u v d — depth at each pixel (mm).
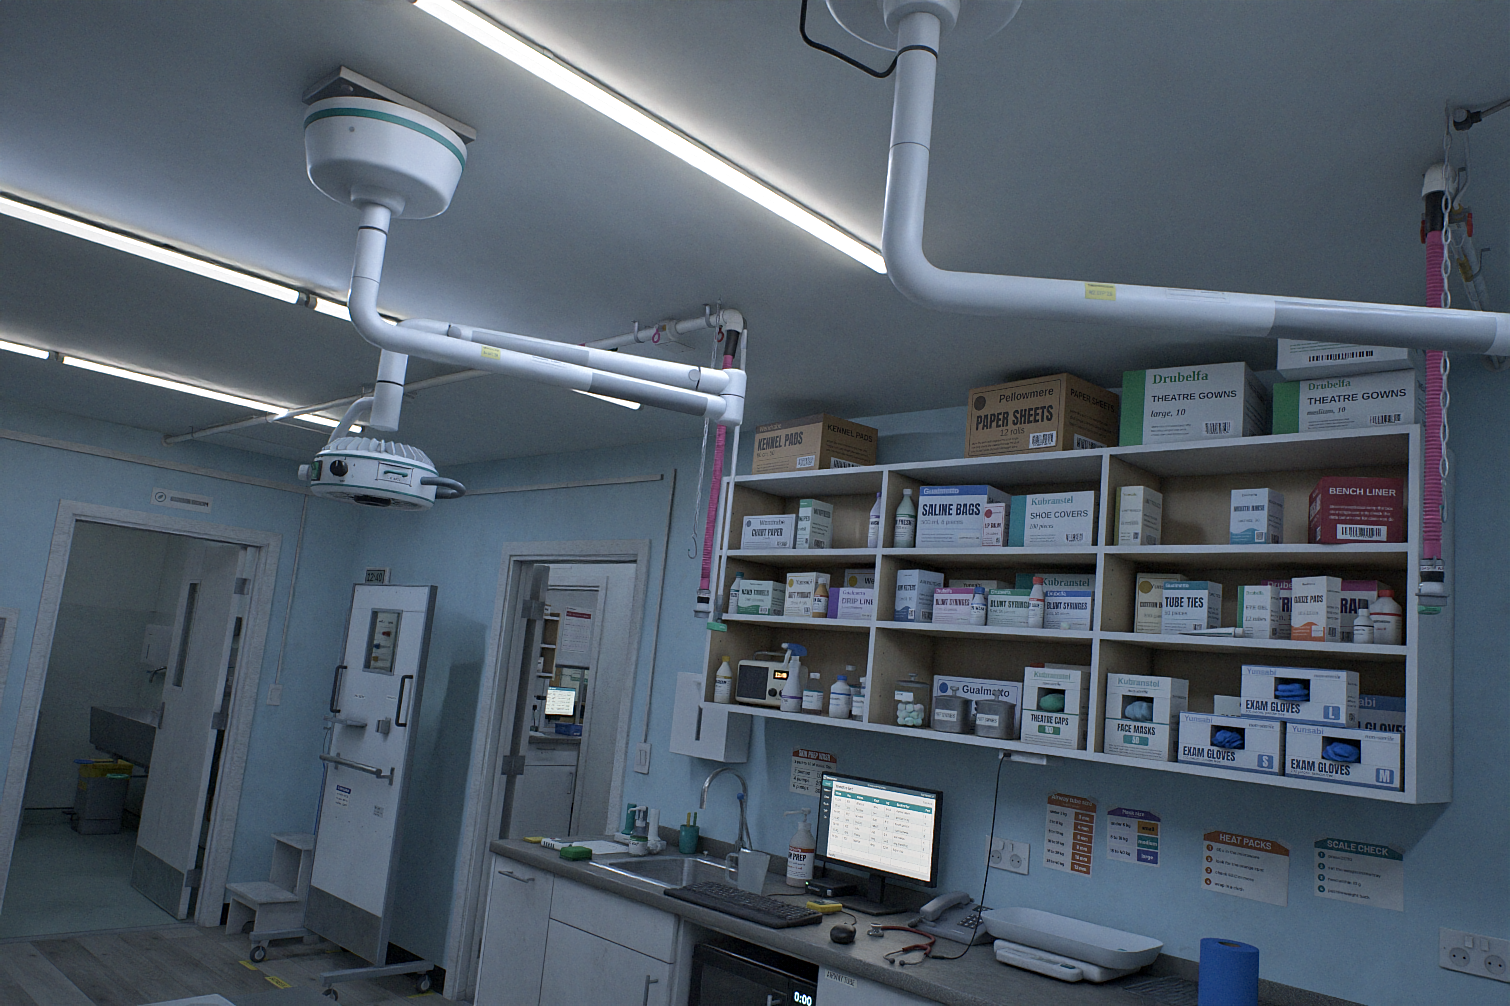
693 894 3212
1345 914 2579
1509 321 1216
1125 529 2816
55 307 3487
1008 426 3103
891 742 3555
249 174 2304
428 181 1885
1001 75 1661
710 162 1987
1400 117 1668
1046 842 3125
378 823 5075
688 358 3353
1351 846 2593
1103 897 2986
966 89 1709
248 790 5946
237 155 2216
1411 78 1567
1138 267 2329
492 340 2073
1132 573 2925
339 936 5141
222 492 5895
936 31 1309
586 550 4838
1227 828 2795
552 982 3543
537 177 2180
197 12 1708
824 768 3725
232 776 5876
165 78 1928
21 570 5227
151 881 6202
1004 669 3307
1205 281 2368
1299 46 1519
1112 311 1244
